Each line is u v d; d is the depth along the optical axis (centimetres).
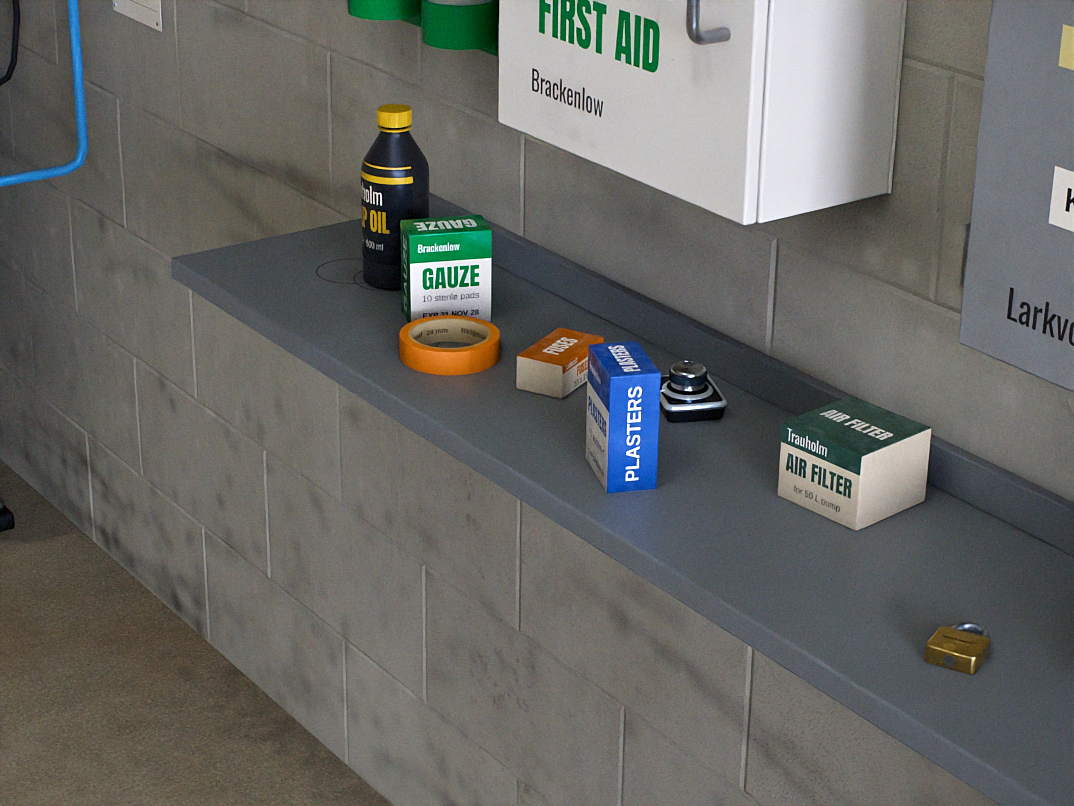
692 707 231.9
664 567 177.2
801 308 202.7
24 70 343.8
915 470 185.9
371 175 228.8
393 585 281.3
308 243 246.9
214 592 329.1
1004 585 174.7
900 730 157.4
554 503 188.6
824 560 178.2
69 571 356.2
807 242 199.8
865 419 186.9
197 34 291.6
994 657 164.2
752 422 203.2
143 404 335.0
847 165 184.8
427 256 220.8
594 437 191.5
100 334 342.9
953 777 200.0
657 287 220.2
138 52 308.1
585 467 193.8
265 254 243.4
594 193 225.4
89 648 333.6
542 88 199.5
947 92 181.1
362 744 299.3
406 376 212.2
